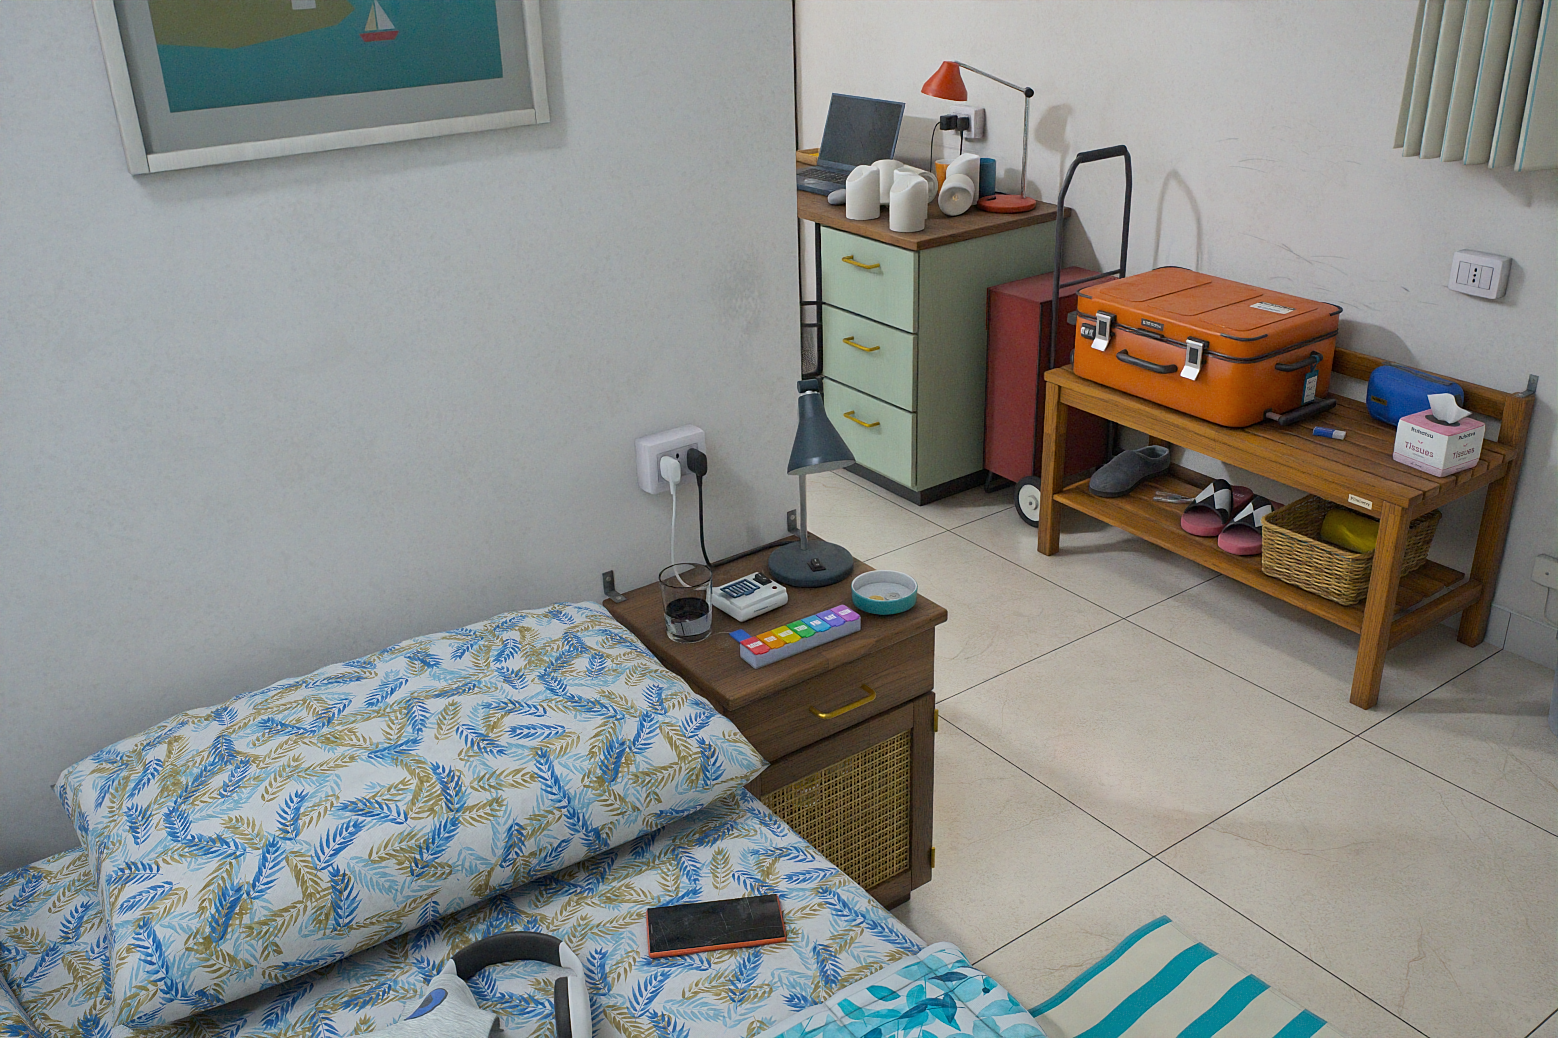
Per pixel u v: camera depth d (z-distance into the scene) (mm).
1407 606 2840
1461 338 2892
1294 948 2192
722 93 1958
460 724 1592
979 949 2211
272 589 1805
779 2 1964
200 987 1360
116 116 1511
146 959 1344
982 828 2488
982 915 2282
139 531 1679
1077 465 3666
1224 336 2849
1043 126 3691
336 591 1860
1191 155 3326
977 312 3605
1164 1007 2079
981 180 3768
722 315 2085
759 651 1904
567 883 1604
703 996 1428
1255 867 2370
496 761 1548
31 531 1606
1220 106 3222
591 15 1804
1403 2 2801
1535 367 2781
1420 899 2286
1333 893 2305
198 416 1676
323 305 1721
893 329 3561
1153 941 2201
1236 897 2303
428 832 1479
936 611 2043
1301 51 3016
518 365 1909
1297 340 2913
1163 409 3041
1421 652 2990
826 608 2061
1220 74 3199
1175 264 3453
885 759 2110
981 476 3855
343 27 1619
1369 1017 2057
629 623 2045
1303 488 2781
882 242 3516
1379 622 2709
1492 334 2835
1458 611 2912
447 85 1714
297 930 1408
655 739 1619
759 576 2082
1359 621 2777
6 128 1460
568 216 1879
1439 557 3071
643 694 1677
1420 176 2870
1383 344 3043
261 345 1692
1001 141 3833
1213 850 2414
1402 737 2705
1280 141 3117
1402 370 2876
